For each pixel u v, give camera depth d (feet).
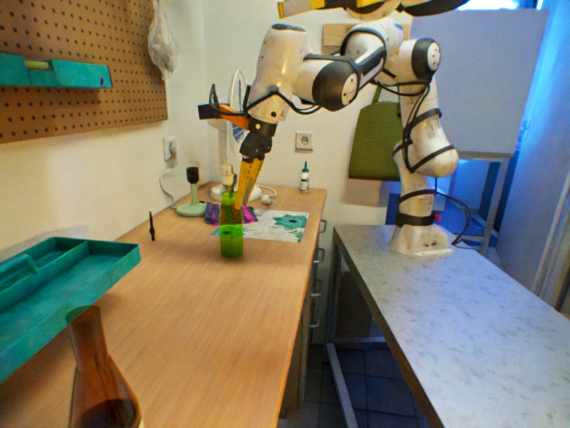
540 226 7.059
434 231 4.011
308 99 2.457
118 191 3.175
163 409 1.488
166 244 3.095
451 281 3.474
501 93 7.859
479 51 7.656
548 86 7.750
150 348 1.841
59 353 1.783
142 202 3.585
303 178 4.712
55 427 1.391
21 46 2.028
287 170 5.148
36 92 2.155
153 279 2.516
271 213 3.950
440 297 3.191
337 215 5.249
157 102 3.567
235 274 2.620
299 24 4.468
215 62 4.805
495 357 2.463
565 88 6.838
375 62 2.524
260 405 1.523
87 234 2.818
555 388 2.208
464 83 7.915
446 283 3.434
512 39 7.481
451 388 2.190
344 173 5.018
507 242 8.999
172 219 3.697
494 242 10.543
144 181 3.589
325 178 5.091
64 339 1.885
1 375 1.263
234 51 4.714
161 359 1.767
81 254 2.184
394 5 1.482
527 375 2.307
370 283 3.403
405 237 4.033
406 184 3.934
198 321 2.072
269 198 4.290
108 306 2.186
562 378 2.289
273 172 5.195
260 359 1.789
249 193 2.734
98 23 2.632
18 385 1.583
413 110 3.508
